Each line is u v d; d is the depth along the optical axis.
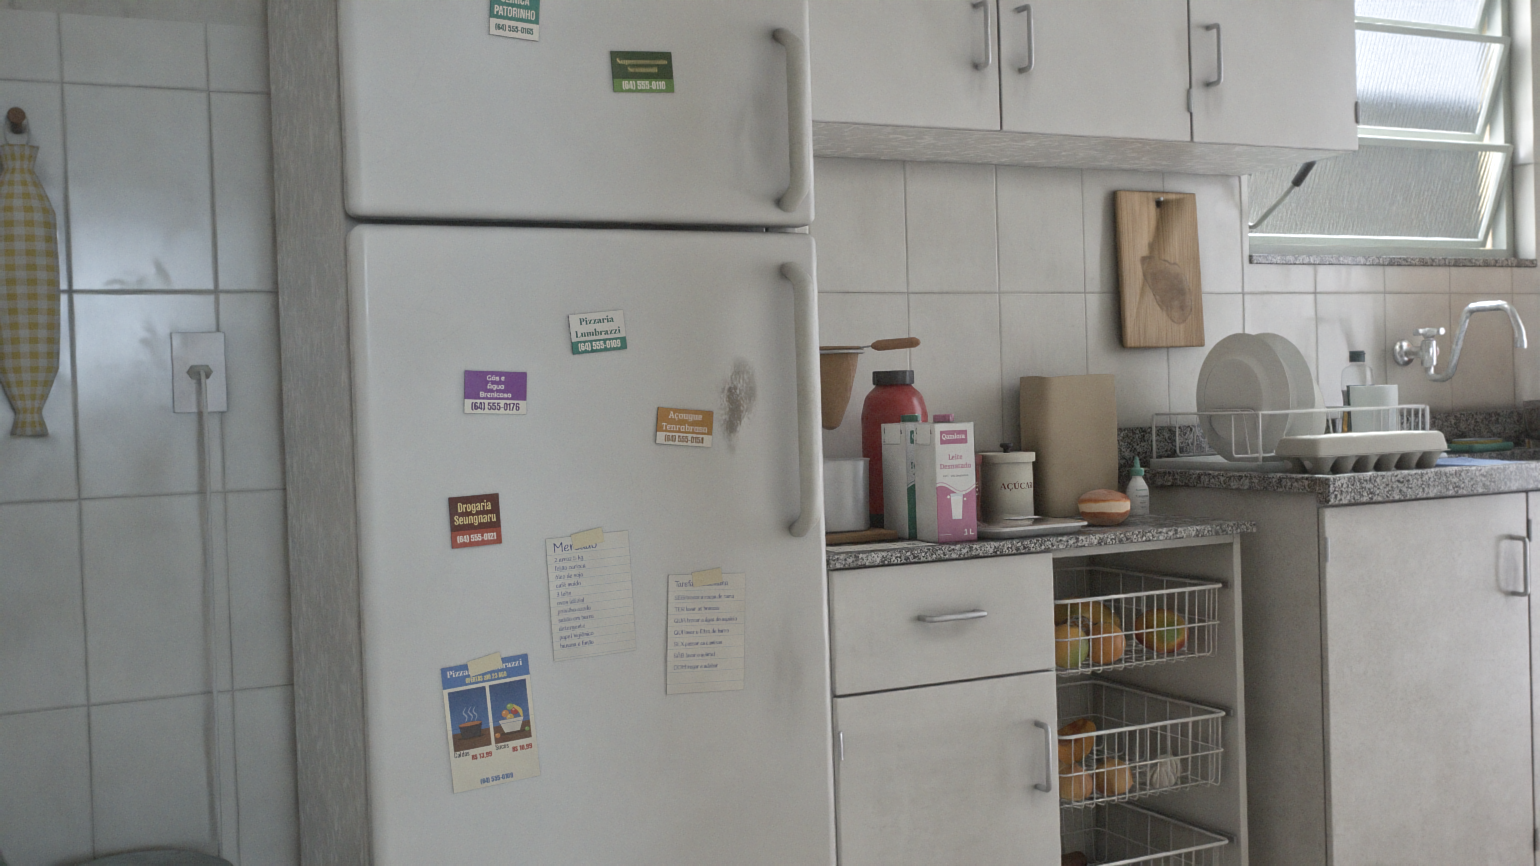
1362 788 2.581
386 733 1.759
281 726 2.338
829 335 2.740
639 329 1.889
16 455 2.180
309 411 2.056
